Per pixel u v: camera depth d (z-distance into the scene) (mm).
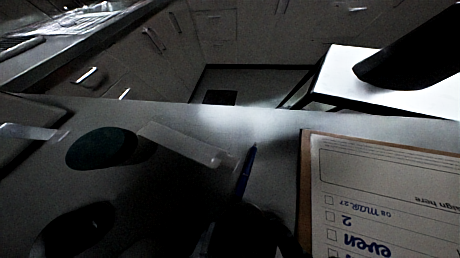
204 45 1270
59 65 338
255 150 124
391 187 100
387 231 86
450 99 271
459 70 244
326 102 343
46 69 318
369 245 83
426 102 272
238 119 157
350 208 95
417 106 268
